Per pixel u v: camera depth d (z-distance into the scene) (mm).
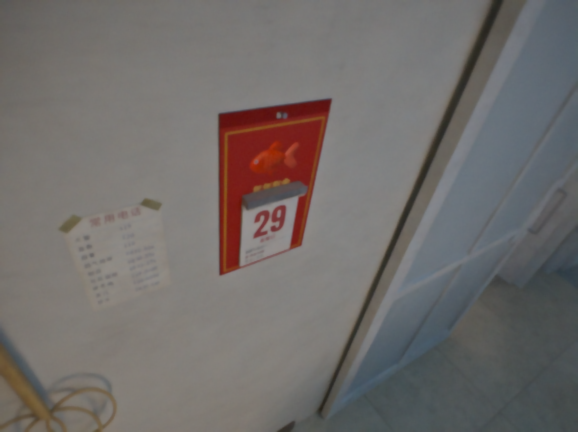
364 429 1939
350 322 1388
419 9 614
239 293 846
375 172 846
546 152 1277
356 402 2032
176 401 1006
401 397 2096
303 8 499
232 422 1354
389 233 1091
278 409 1568
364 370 1791
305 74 568
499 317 2641
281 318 1045
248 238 725
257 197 652
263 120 573
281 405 1556
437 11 640
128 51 415
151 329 749
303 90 585
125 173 505
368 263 1142
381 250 1135
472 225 1325
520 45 734
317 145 676
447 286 1640
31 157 427
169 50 438
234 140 566
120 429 932
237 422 1384
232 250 730
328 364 1564
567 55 911
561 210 2432
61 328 615
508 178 1228
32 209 465
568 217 2452
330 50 566
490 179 1143
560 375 2384
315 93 603
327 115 643
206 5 430
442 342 2405
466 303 2153
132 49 416
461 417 2075
